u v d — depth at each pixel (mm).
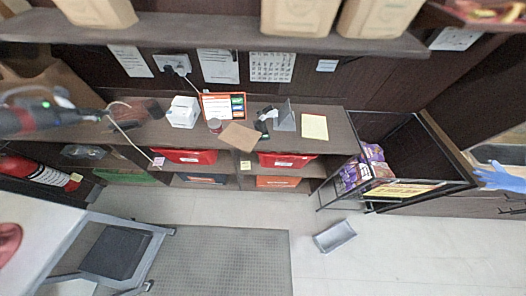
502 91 705
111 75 927
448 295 1173
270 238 1355
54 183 1102
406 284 1204
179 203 1509
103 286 1154
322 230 1404
